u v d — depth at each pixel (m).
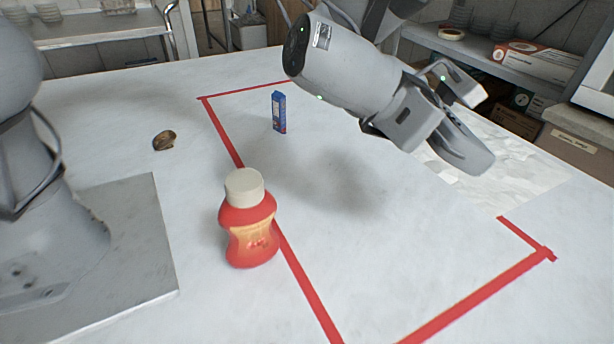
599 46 0.839
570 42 1.203
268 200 0.448
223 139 0.810
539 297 0.496
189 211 0.618
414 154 0.779
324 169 0.727
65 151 0.756
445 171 0.731
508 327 0.459
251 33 3.389
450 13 1.563
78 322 0.435
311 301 0.482
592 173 0.807
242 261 0.492
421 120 0.355
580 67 0.888
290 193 0.663
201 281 0.503
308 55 0.336
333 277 0.514
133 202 0.611
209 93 1.006
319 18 0.343
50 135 0.806
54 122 0.854
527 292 0.502
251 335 0.442
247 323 0.454
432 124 0.353
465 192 0.677
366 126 0.423
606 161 0.774
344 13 0.368
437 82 1.410
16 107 0.314
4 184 0.349
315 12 0.375
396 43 1.469
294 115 0.912
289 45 0.366
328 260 0.539
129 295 0.466
